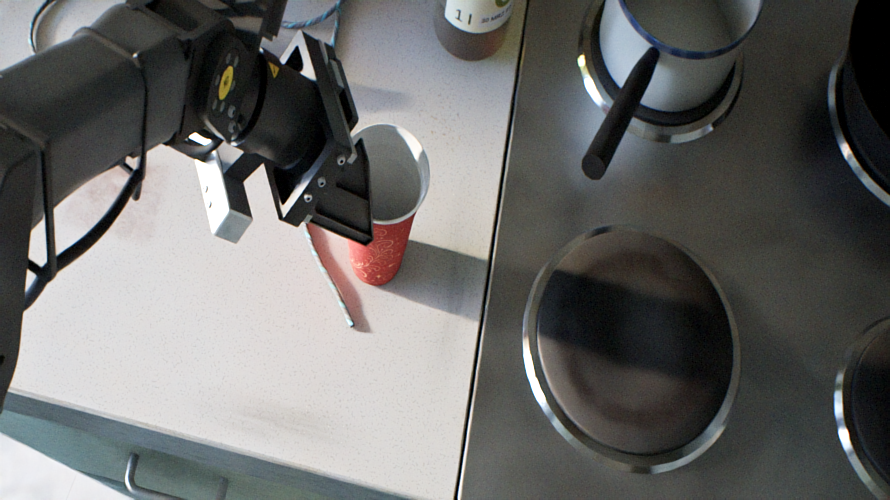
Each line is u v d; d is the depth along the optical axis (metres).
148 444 0.965
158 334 0.961
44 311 0.970
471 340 0.954
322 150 0.796
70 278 0.979
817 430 0.924
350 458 0.923
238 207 0.799
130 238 0.990
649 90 0.988
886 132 0.990
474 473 0.918
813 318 0.955
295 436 0.930
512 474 0.917
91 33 0.600
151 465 1.064
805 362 0.942
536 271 0.973
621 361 0.937
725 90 1.014
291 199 0.799
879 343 0.934
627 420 0.916
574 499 0.909
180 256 0.984
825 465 0.914
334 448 0.926
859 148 0.997
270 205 0.998
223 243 0.987
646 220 0.987
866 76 1.008
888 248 0.974
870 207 0.986
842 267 0.969
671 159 1.005
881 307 0.957
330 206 0.836
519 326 0.957
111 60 0.588
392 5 1.062
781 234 0.980
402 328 0.959
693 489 0.910
